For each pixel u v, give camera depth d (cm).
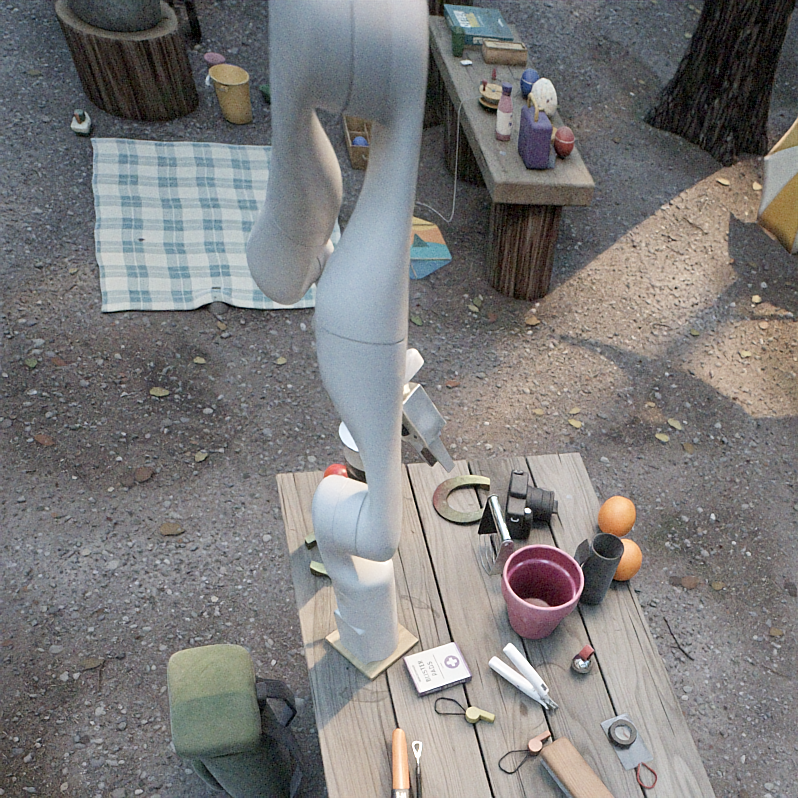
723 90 335.8
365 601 87.8
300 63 43.8
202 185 269.1
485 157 232.8
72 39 260.2
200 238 255.4
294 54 43.6
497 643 109.6
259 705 136.5
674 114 352.4
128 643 181.8
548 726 106.0
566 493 126.4
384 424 65.7
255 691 136.4
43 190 252.9
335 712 99.5
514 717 104.4
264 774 148.4
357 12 42.2
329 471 112.7
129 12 255.7
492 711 104.1
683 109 350.1
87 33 256.0
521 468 127.2
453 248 281.4
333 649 103.9
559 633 112.6
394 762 95.0
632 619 116.4
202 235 256.3
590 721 106.4
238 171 277.1
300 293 72.0
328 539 76.7
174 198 262.7
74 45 261.9
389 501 73.3
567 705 106.9
